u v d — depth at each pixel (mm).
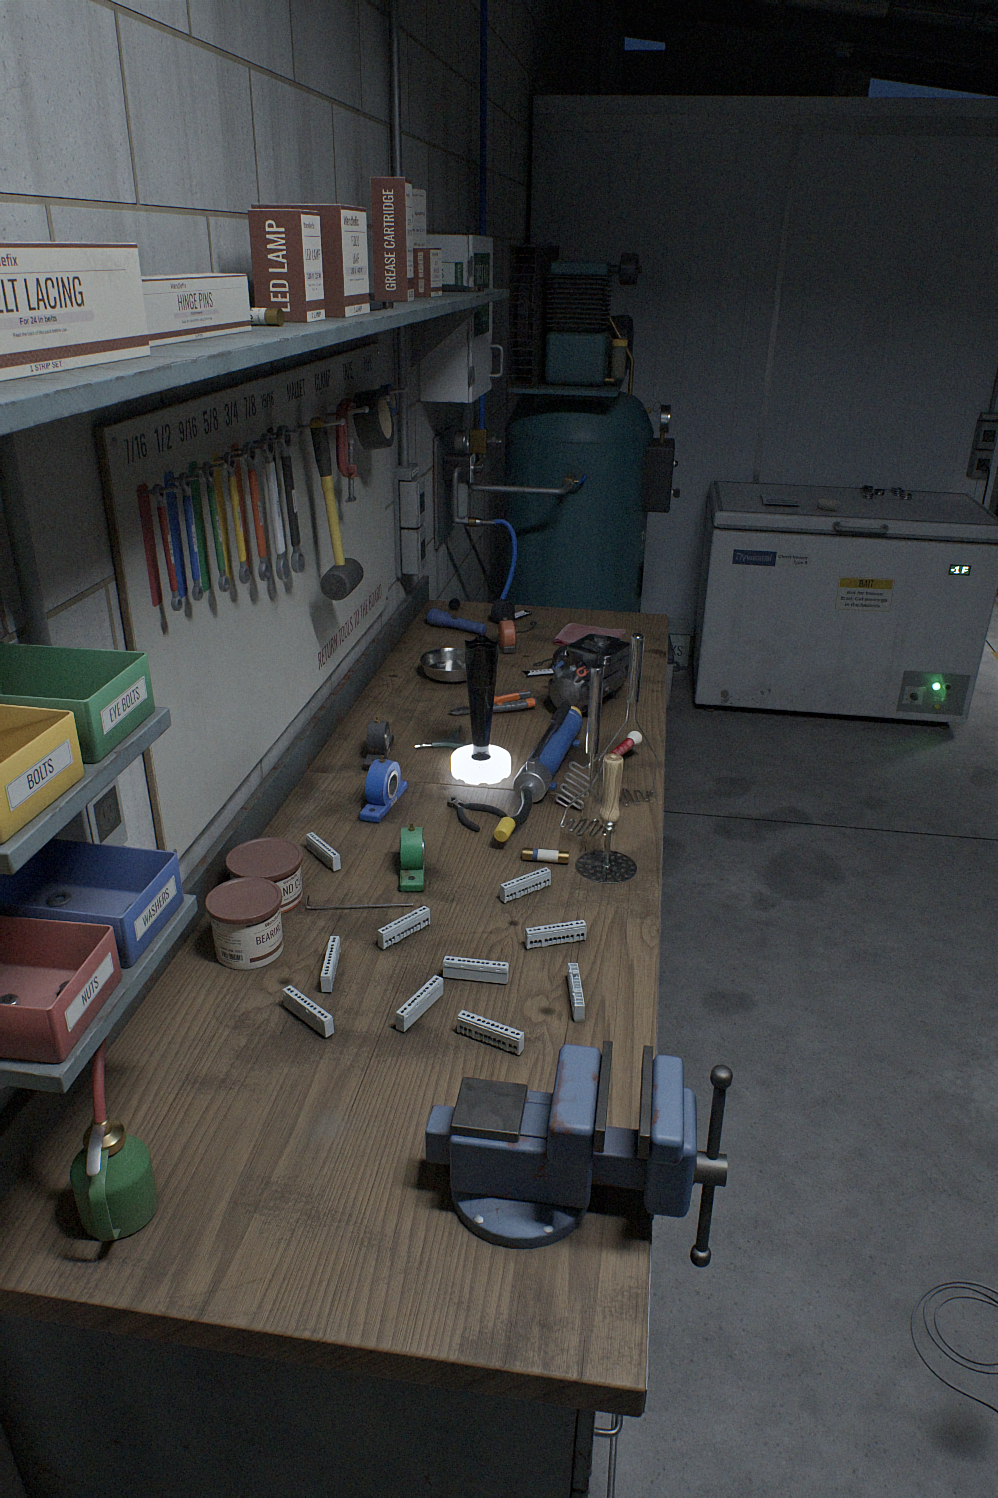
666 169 4163
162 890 1034
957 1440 1710
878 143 4015
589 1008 1367
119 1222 1024
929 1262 2019
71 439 1129
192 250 1373
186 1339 975
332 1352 949
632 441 3359
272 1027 1323
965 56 8046
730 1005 2709
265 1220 1059
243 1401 1042
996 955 2918
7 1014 849
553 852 1681
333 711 2107
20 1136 1098
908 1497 1629
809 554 4029
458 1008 1362
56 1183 1095
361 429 2032
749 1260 2020
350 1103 1208
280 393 1694
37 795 804
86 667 983
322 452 1792
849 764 4000
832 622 4133
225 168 1451
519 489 3143
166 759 1391
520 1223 1035
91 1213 1016
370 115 2095
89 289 804
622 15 9100
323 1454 1063
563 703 2055
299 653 1894
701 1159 1039
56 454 1103
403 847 1616
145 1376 1049
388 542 2520
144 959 999
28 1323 1039
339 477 2045
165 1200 1079
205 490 1443
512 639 2536
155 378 819
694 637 4856
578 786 1823
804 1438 1712
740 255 4259
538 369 3276
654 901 1594
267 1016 1341
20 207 1005
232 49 1439
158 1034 1307
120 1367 1048
